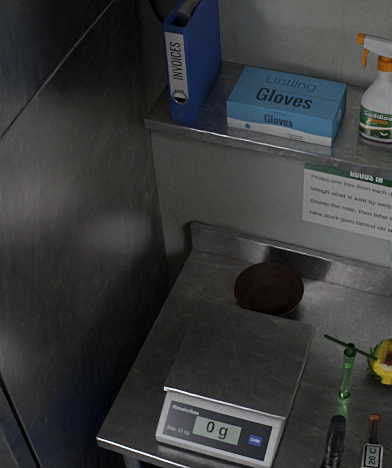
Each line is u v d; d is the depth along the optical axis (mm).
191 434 1911
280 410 1883
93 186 1845
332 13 1693
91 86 1721
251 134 1706
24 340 1696
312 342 2118
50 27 1506
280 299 2213
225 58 1879
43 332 1772
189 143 2111
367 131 1662
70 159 1710
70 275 1837
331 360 2078
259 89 1696
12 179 1509
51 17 1501
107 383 2199
